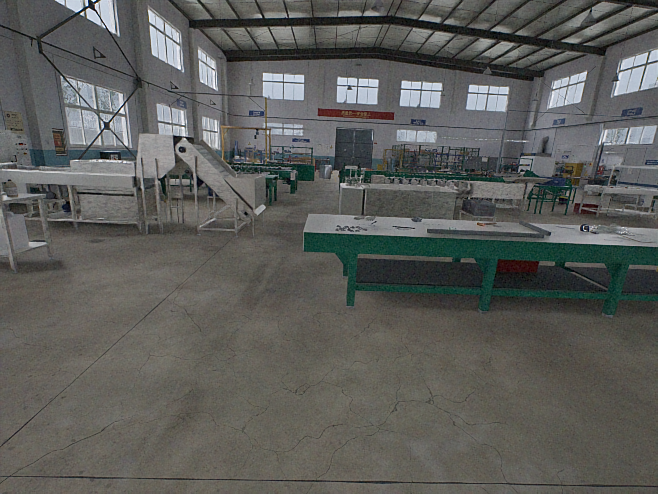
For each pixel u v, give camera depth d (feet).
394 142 93.805
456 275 12.112
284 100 90.238
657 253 10.764
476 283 11.428
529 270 12.842
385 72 88.968
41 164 31.371
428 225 12.182
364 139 94.561
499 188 33.522
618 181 49.264
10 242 12.355
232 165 39.344
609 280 12.398
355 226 11.401
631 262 10.827
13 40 28.610
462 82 90.059
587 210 35.217
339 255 10.718
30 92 29.716
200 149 19.614
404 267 12.698
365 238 10.407
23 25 28.583
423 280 11.459
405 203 21.015
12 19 28.196
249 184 18.459
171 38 57.469
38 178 18.195
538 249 10.635
